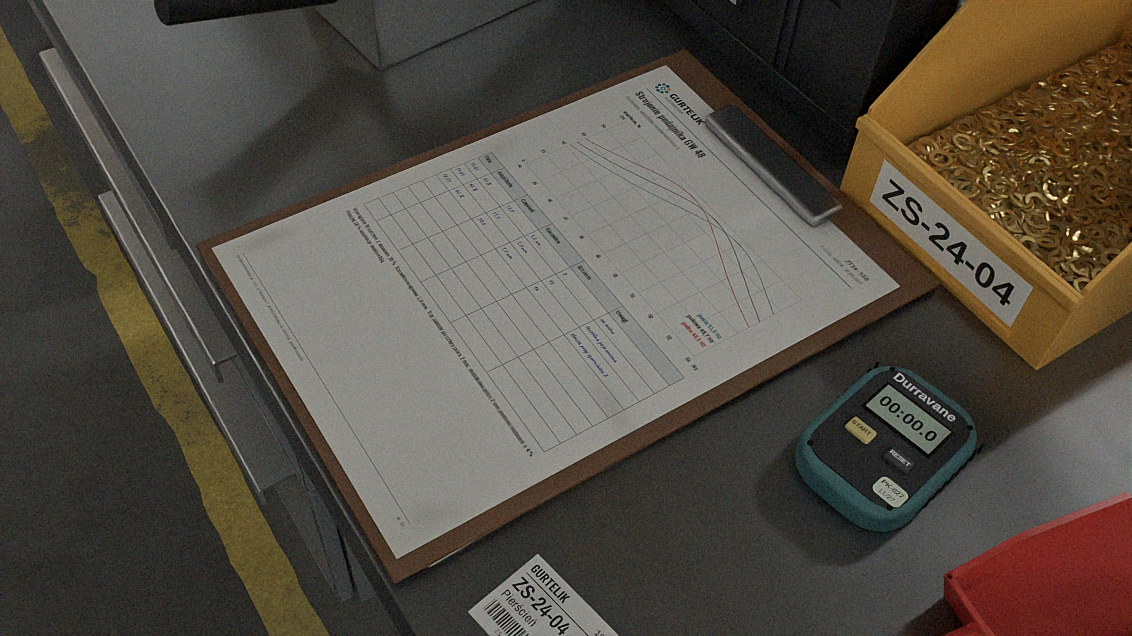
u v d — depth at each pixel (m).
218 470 1.479
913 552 0.498
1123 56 0.687
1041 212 0.601
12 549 1.398
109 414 1.527
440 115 0.667
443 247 0.591
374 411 0.525
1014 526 0.508
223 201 0.616
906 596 0.484
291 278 0.574
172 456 1.490
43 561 1.390
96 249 1.711
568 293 0.574
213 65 0.688
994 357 0.568
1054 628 0.463
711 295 0.577
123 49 0.694
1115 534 0.474
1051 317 0.539
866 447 0.510
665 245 0.597
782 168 0.626
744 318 0.568
